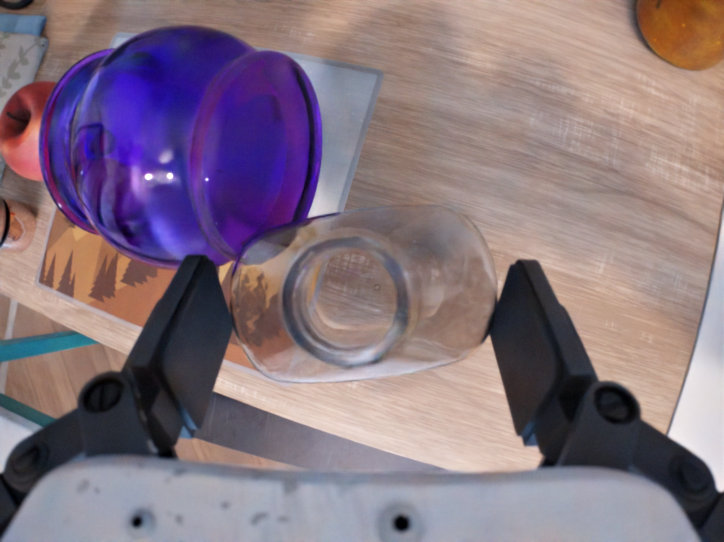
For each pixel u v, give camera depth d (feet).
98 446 0.207
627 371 0.745
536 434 0.284
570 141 0.775
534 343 0.286
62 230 0.889
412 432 0.787
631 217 0.756
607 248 0.759
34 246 0.901
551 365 0.255
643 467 0.210
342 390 0.805
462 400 0.779
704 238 0.735
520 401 0.306
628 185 0.759
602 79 0.771
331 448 2.657
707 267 0.732
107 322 0.867
